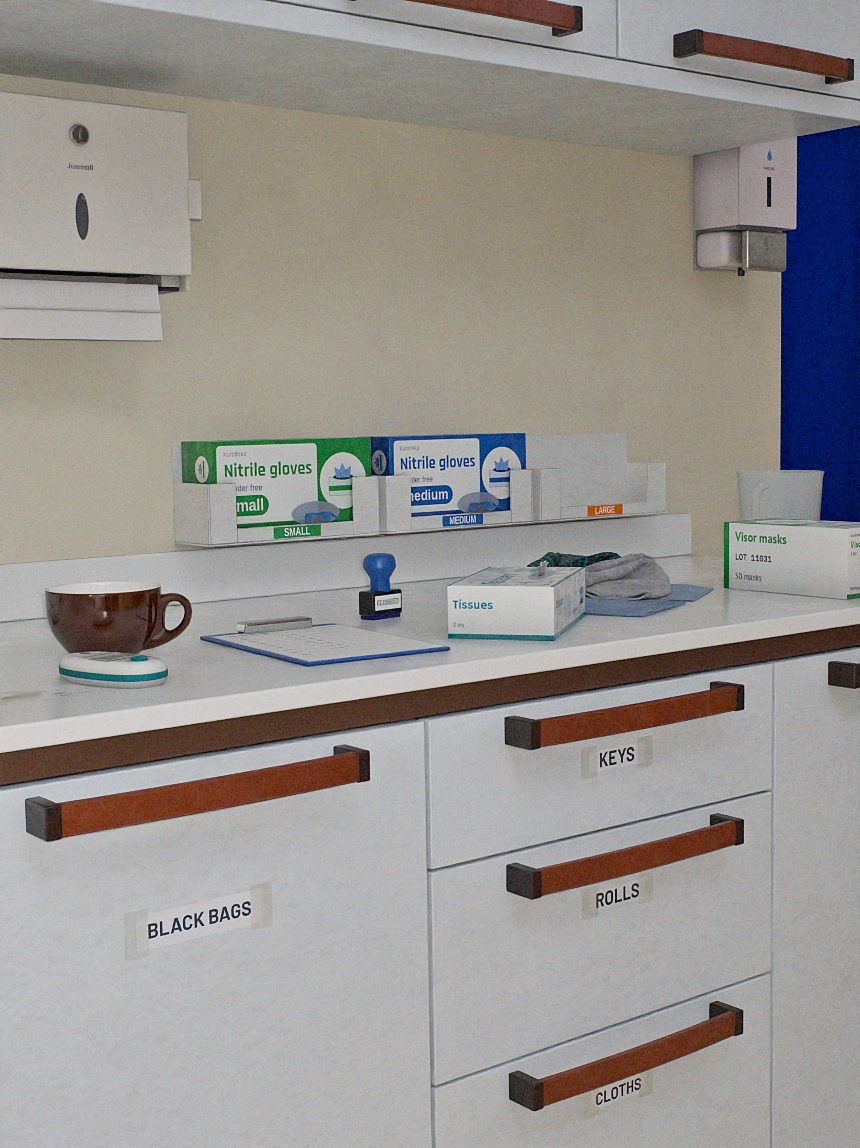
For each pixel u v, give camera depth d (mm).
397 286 2165
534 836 1584
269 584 2055
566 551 2371
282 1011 1412
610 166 2391
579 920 1630
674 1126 1741
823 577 1941
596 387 2404
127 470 1936
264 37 1651
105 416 1913
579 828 1621
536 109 2071
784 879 1828
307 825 1415
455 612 1640
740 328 2591
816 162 5091
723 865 1761
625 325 2432
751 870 1791
